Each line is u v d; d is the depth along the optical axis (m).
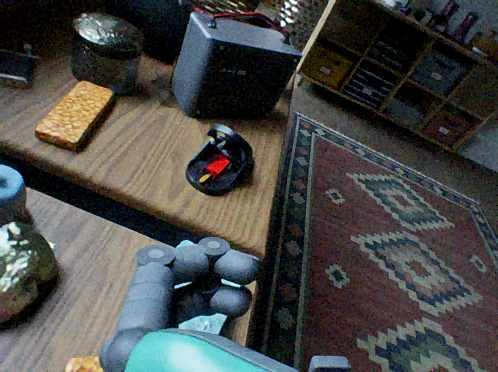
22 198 0.284
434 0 2.555
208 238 0.219
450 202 2.398
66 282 0.279
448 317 1.563
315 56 2.582
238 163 0.451
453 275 1.806
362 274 1.533
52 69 0.446
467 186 2.736
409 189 2.283
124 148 0.398
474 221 2.343
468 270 1.895
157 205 0.362
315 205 1.749
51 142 0.357
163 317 0.160
